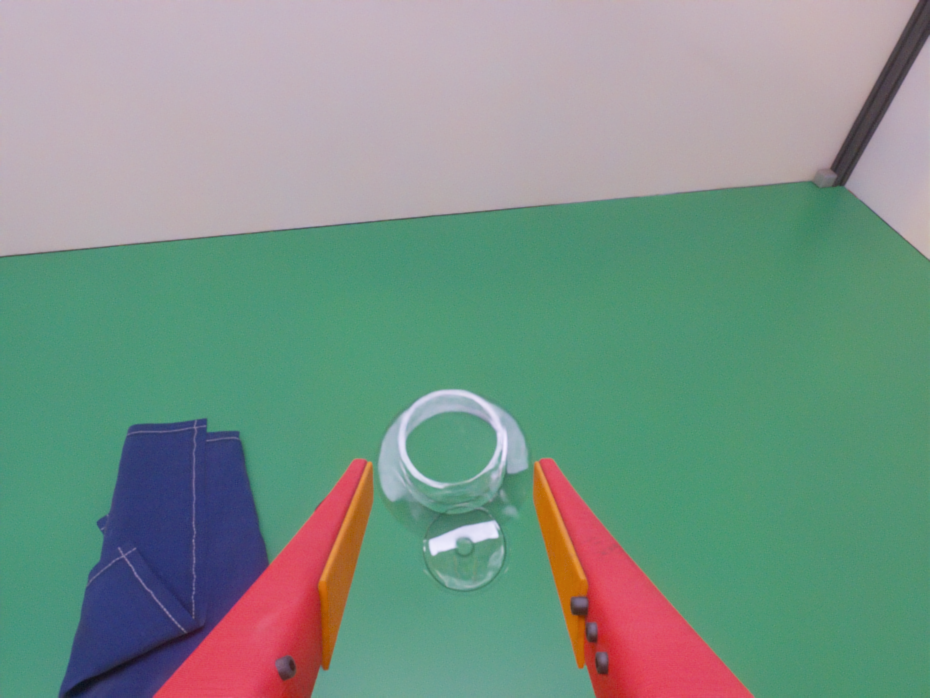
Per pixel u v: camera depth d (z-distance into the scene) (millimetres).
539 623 451
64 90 569
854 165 858
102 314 618
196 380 573
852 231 809
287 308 642
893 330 688
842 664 447
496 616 452
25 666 408
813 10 703
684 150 793
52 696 398
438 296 671
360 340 620
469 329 641
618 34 665
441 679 421
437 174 727
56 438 522
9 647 415
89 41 547
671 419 583
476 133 703
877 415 605
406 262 704
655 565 487
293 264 688
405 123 674
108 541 455
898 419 603
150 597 421
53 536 467
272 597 91
